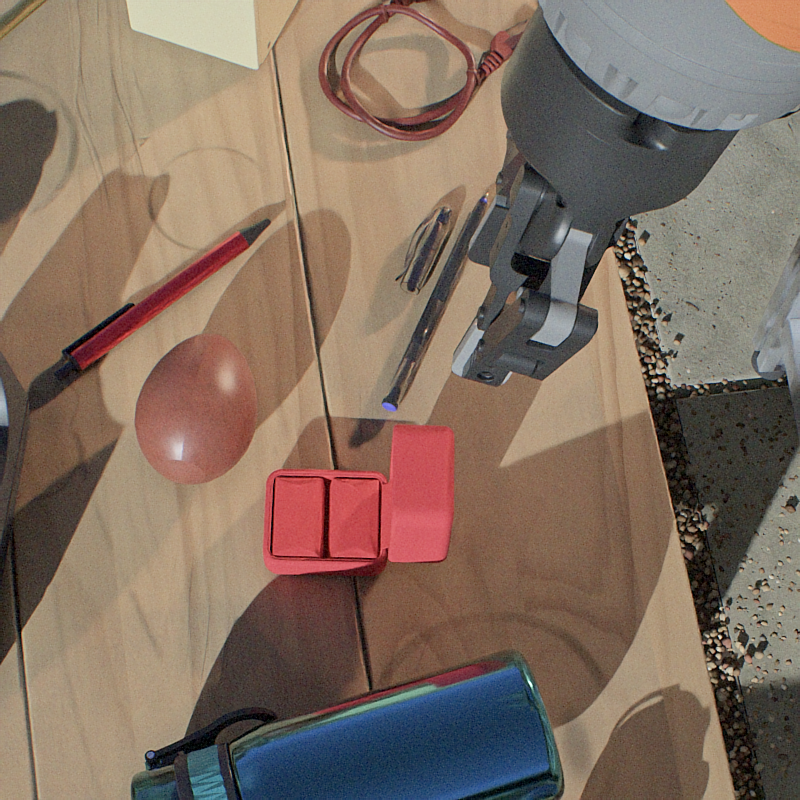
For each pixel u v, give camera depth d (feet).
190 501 2.771
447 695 2.448
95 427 2.798
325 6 3.097
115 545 2.737
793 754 5.323
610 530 2.813
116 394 2.819
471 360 2.080
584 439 2.860
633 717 2.717
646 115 1.689
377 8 3.048
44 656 2.671
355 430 2.832
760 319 5.788
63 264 2.887
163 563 2.734
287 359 2.863
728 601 5.461
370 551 2.708
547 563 2.786
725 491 5.581
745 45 1.454
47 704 2.647
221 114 3.005
